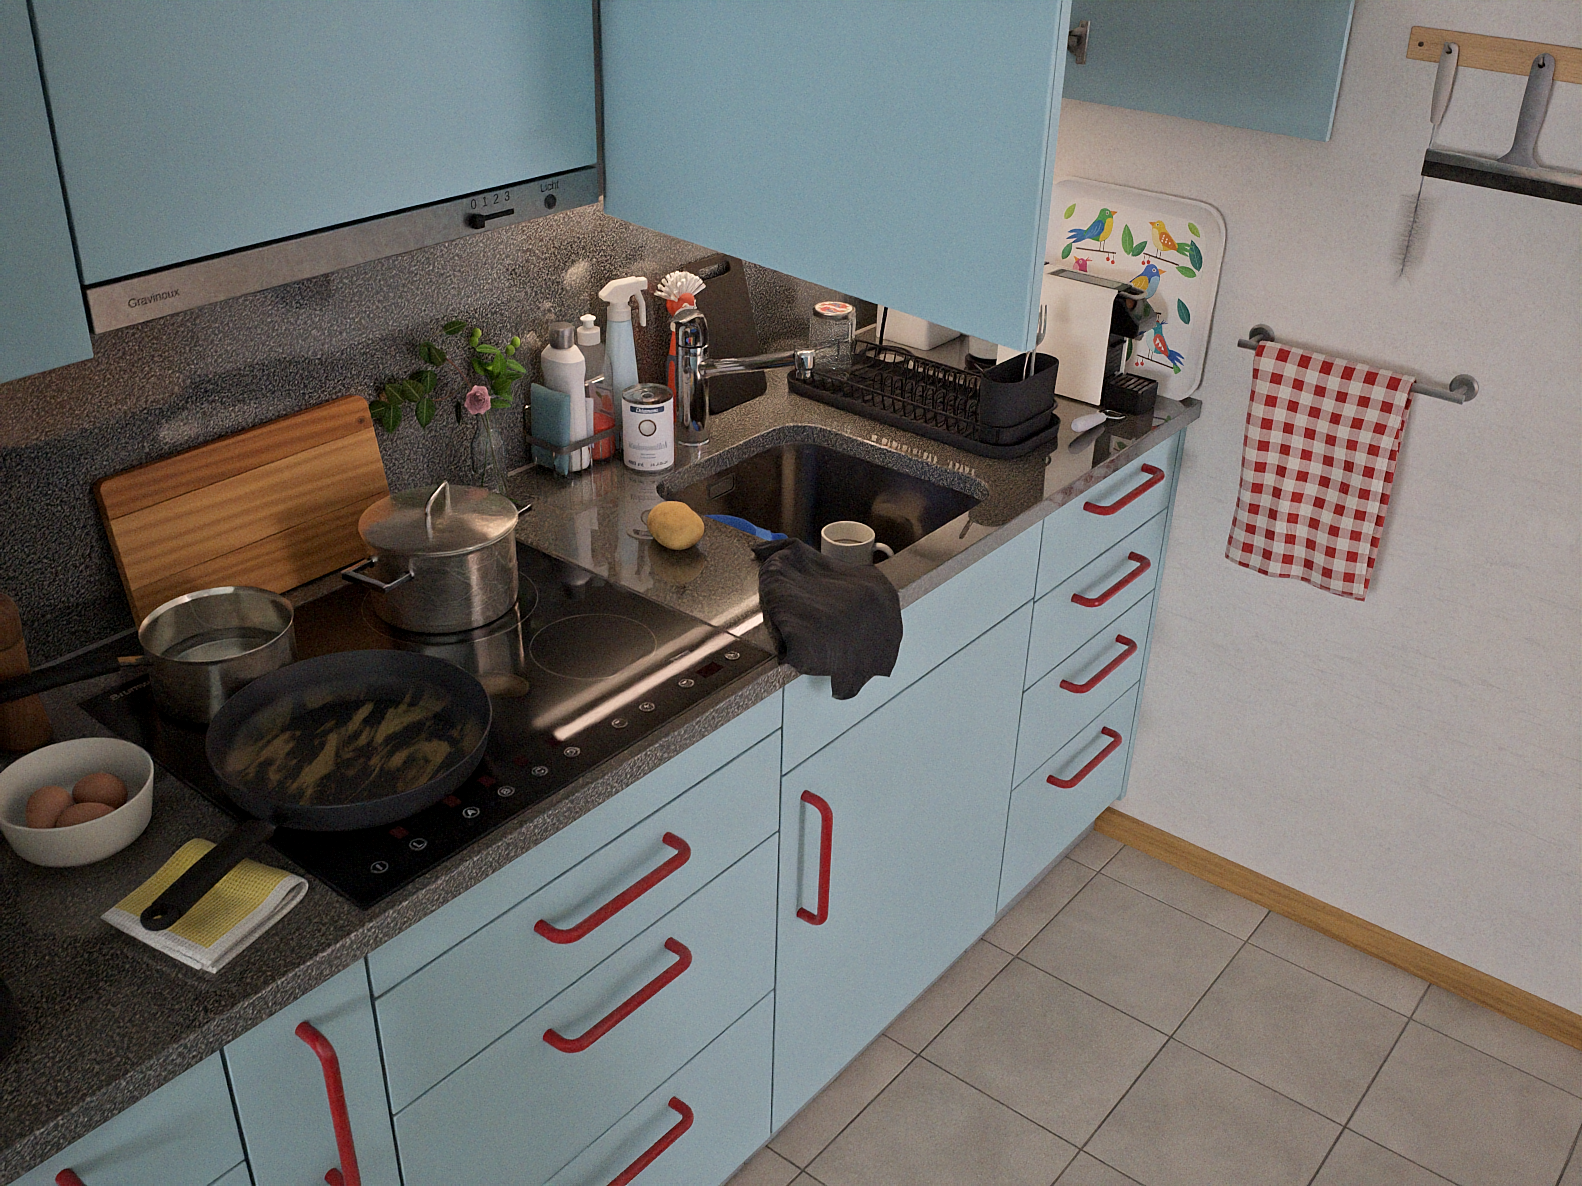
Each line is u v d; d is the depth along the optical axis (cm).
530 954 153.1
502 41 147.1
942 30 125.6
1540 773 231.8
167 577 168.6
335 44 132.6
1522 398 213.1
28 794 140.0
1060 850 267.4
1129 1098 233.0
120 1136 117.6
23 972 123.1
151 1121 119.7
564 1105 167.2
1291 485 232.3
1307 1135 227.0
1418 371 221.3
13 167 113.8
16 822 137.8
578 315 213.3
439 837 140.8
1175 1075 237.4
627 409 210.7
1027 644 226.3
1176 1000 252.2
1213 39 219.0
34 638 162.7
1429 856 249.6
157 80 120.7
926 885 225.9
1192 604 261.4
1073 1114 230.0
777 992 199.0
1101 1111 230.6
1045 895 275.5
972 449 223.1
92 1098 111.8
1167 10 221.6
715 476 223.0
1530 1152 224.4
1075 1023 247.1
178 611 162.7
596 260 212.6
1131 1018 248.4
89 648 168.3
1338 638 245.8
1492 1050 243.1
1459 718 237.2
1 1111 110.2
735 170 149.7
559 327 204.4
